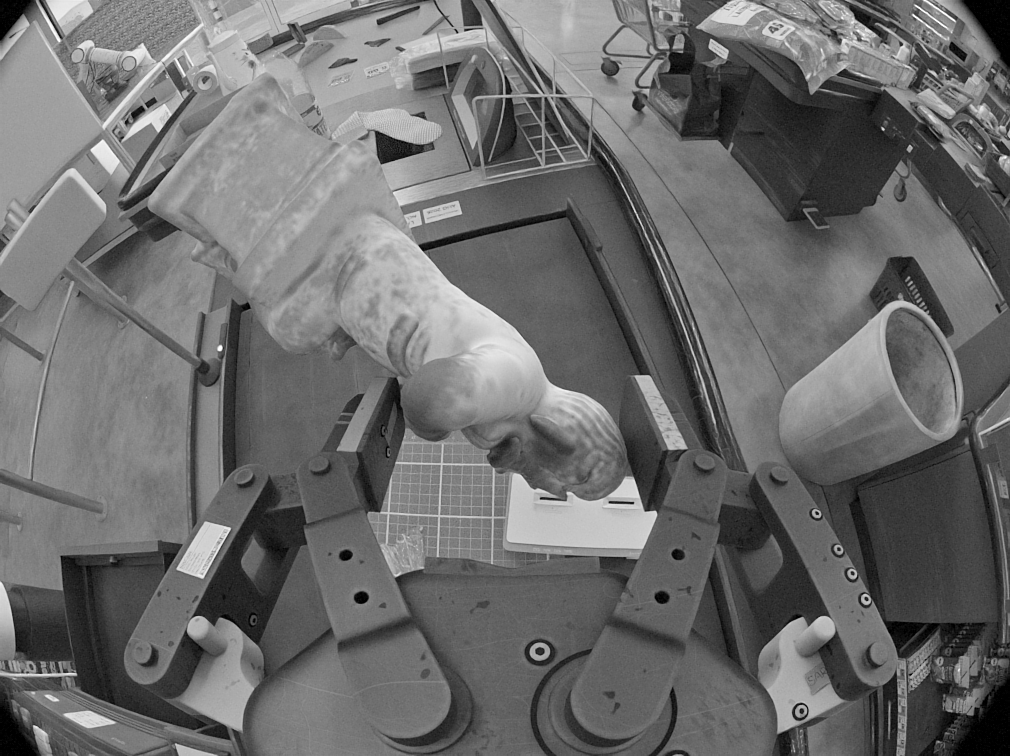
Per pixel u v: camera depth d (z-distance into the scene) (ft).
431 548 1.168
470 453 1.280
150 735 0.860
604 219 1.640
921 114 2.225
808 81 2.452
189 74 10.005
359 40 3.019
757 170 5.206
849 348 2.778
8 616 1.135
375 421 0.341
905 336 2.646
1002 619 0.861
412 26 3.022
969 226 2.083
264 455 1.340
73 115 3.096
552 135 1.914
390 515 1.218
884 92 2.501
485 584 0.207
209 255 0.417
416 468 1.274
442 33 2.827
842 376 2.770
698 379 1.245
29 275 0.591
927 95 2.417
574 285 1.511
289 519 0.273
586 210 1.669
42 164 3.331
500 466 0.376
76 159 3.799
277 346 1.525
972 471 1.626
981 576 1.329
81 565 1.584
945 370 2.234
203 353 1.514
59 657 1.542
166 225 2.711
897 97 2.428
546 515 1.118
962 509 1.706
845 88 2.641
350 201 0.344
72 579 1.453
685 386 1.315
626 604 0.171
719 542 0.277
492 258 1.594
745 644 0.943
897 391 2.087
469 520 1.195
